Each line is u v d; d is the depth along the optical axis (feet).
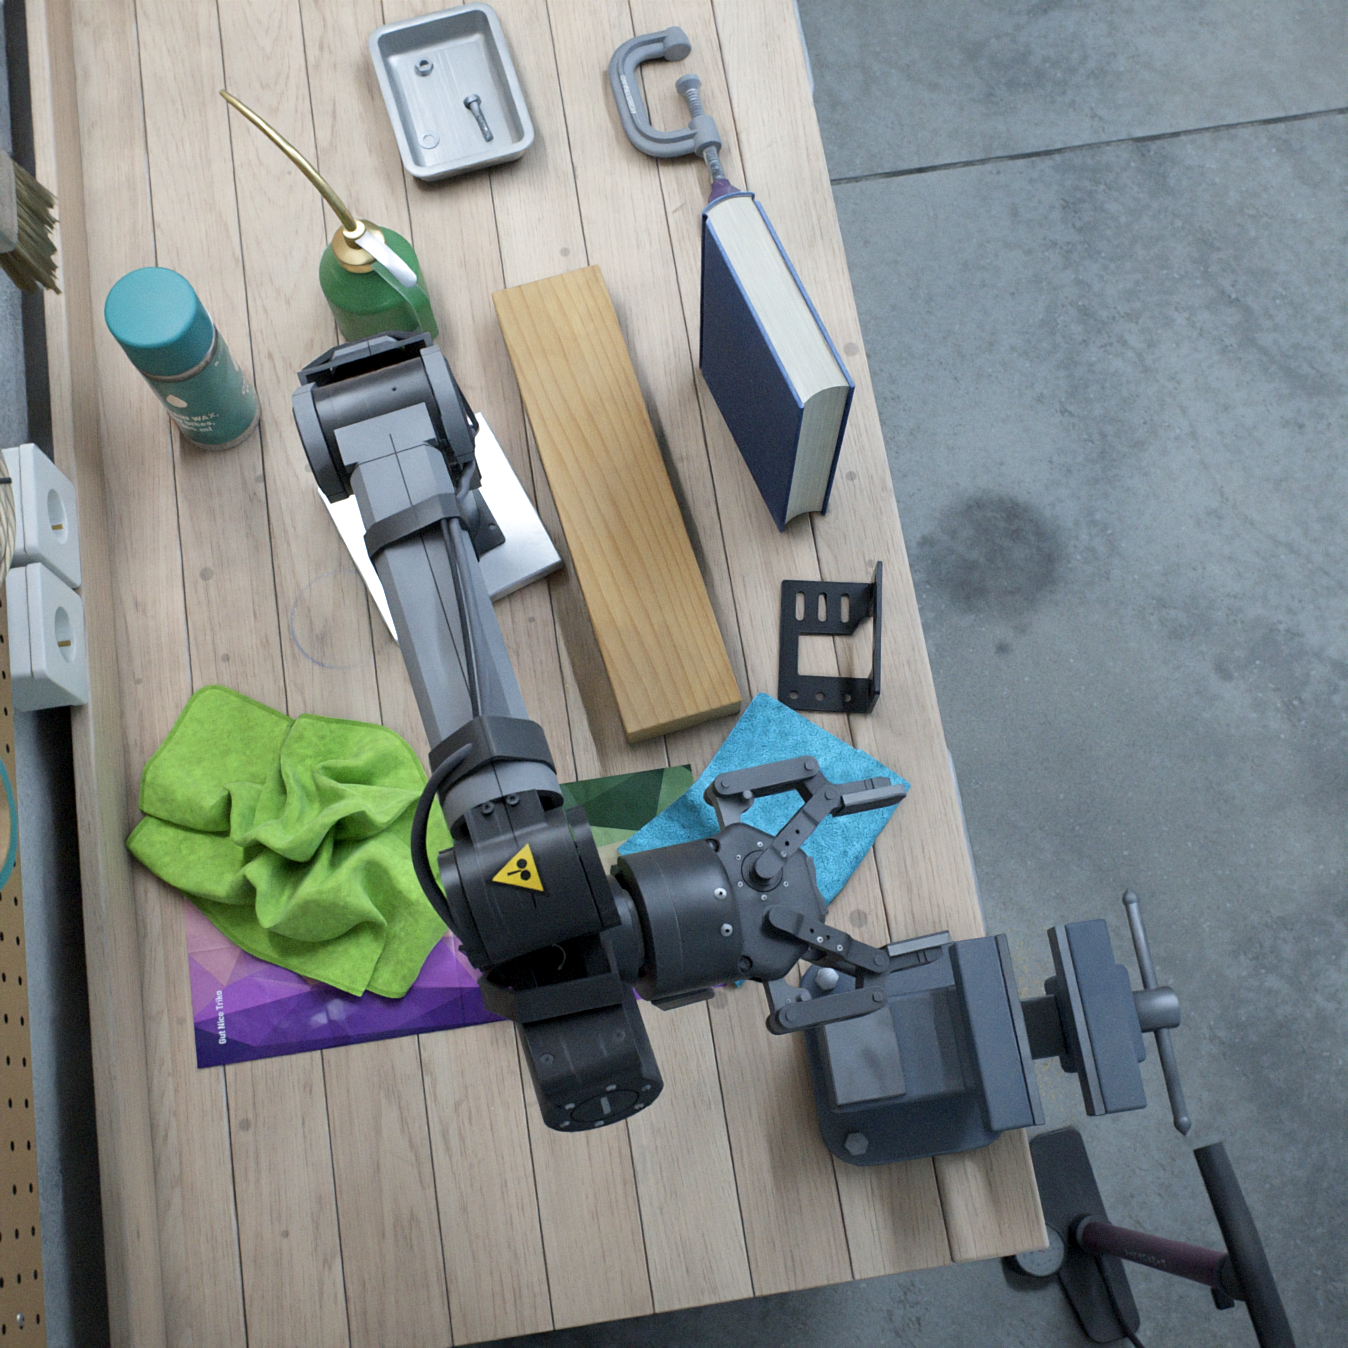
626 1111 2.603
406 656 2.602
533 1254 3.792
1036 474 7.450
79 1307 3.658
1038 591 7.305
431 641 2.591
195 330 3.805
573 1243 3.798
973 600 7.295
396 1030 3.923
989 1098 3.471
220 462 4.310
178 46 4.641
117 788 4.004
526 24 4.654
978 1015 3.516
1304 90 7.963
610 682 4.029
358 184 4.523
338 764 4.004
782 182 4.517
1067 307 7.667
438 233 4.482
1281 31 8.050
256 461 4.310
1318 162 7.860
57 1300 3.541
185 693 4.147
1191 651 7.228
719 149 4.504
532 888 2.386
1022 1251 3.791
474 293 4.434
